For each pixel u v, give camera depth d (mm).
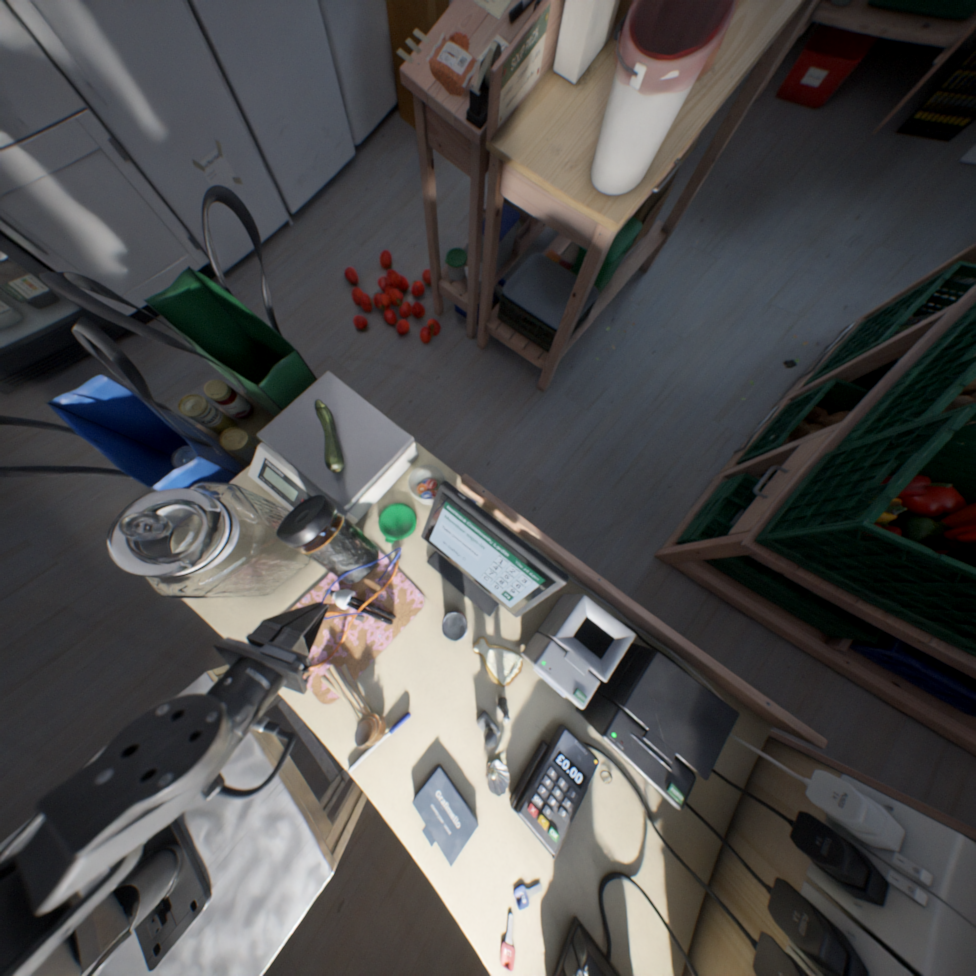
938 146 2112
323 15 1915
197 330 905
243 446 927
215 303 904
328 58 1945
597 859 610
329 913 1292
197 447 795
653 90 916
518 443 1765
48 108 1478
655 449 1741
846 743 1411
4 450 1770
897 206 2044
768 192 2118
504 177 1224
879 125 2135
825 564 1035
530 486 1697
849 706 1441
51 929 259
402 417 1817
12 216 1534
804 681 1459
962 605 928
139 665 1507
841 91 2239
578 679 569
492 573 572
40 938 257
